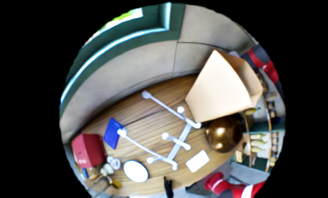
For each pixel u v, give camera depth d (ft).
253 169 1.599
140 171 0.834
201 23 0.253
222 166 1.438
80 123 0.690
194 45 0.581
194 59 0.853
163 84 1.134
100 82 0.500
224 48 0.623
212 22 0.210
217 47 0.618
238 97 0.302
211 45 0.598
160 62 0.740
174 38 0.421
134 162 0.828
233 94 0.331
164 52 0.605
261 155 1.627
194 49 0.651
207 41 0.516
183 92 1.137
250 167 1.815
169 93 1.112
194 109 0.950
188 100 1.016
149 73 0.853
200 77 0.557
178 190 3.160
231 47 0.570
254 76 0.375
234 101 0.343
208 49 0.665
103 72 0.427
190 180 0.880
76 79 0.181
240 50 0.590
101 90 0.606
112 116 0.960
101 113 0.940
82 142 0.438
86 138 0.530
